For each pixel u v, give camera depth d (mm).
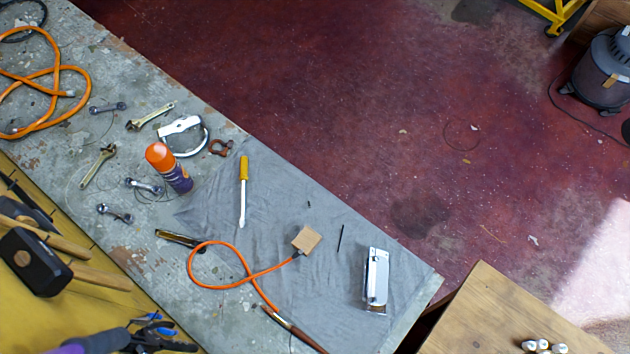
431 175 2199
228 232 1102
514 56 2486
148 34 2663
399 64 2493
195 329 1008
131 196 1155
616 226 2055
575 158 2208
